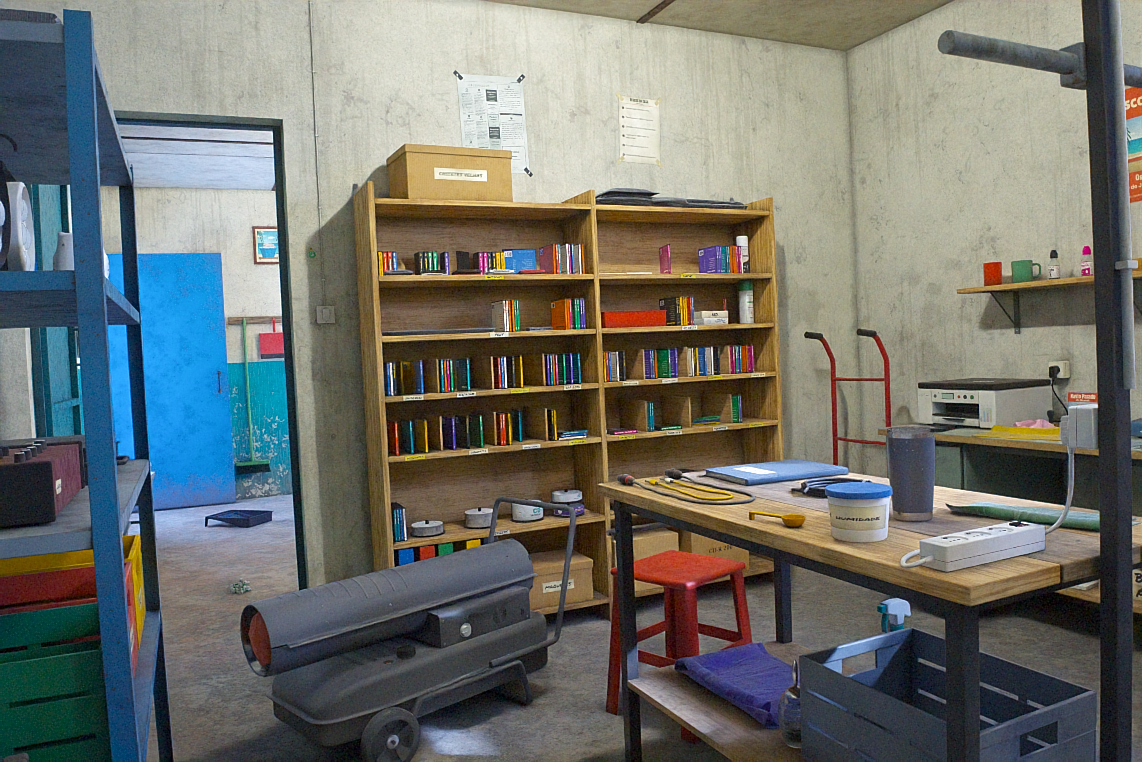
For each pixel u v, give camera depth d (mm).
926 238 3937
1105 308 1249
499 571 2702
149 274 6600
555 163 3661
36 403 2944
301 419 3232
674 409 3775
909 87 3968
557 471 3668
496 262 3417
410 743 2295
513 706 2663
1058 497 3330
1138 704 2406
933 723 1420
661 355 3646
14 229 1408
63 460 1347
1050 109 3317
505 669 2567
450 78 3461
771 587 3828
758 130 4106
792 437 4212
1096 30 1231
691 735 2357
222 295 6812
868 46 4187
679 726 2464
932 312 3932
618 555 2221
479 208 3260
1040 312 3419
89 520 1226
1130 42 3003
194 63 3055
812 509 1773
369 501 3344
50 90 1314
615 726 2486
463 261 3350
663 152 3885
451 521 3470
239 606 3901
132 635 1640
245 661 3164
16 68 1208
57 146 1643
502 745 2396
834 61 4302
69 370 3761
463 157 3194
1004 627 3129
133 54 2969
